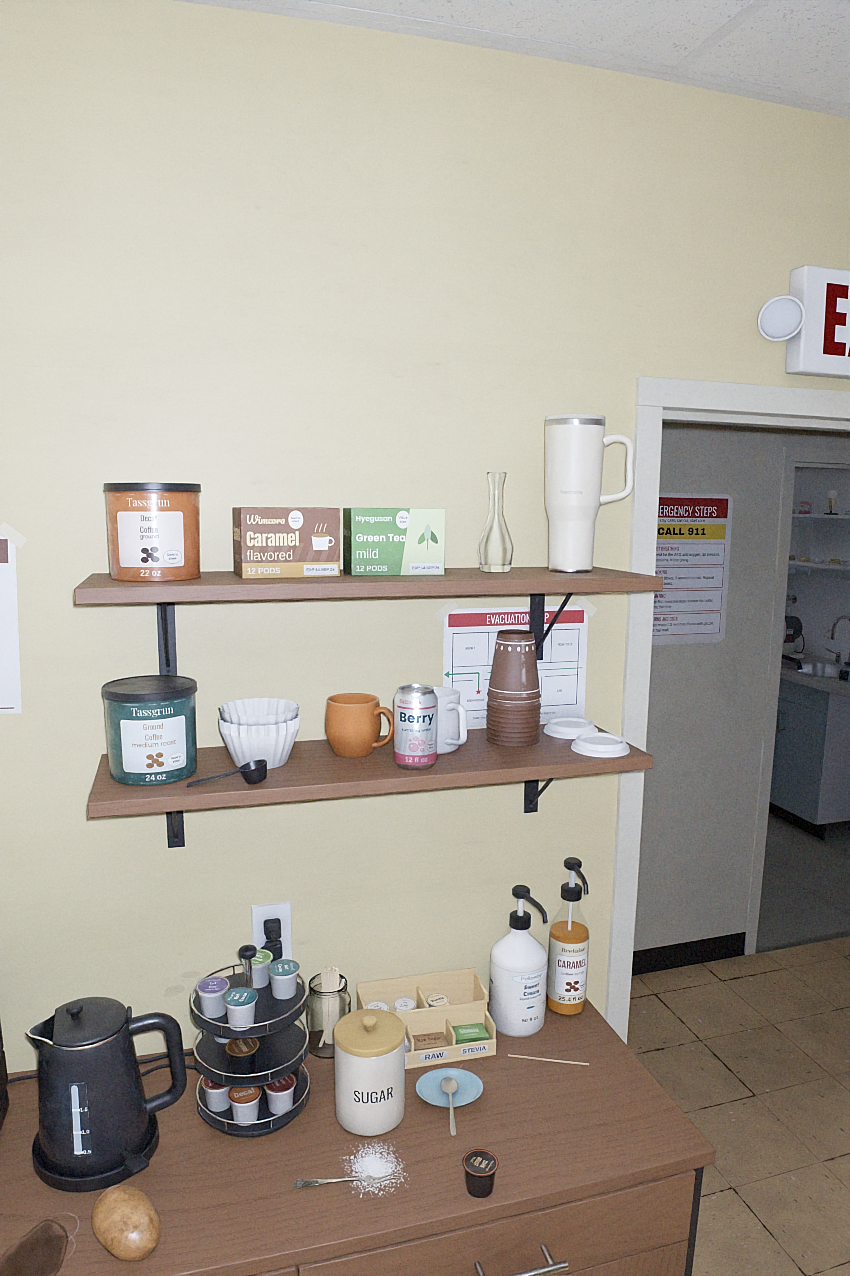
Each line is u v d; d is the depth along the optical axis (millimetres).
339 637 1423
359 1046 1234
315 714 1432
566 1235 1164
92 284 1230
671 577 3091
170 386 1285
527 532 1488
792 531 5514
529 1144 1238
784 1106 2557
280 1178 1167
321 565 1243
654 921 3318
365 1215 1104
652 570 1557
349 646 1430
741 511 3133
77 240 1215
